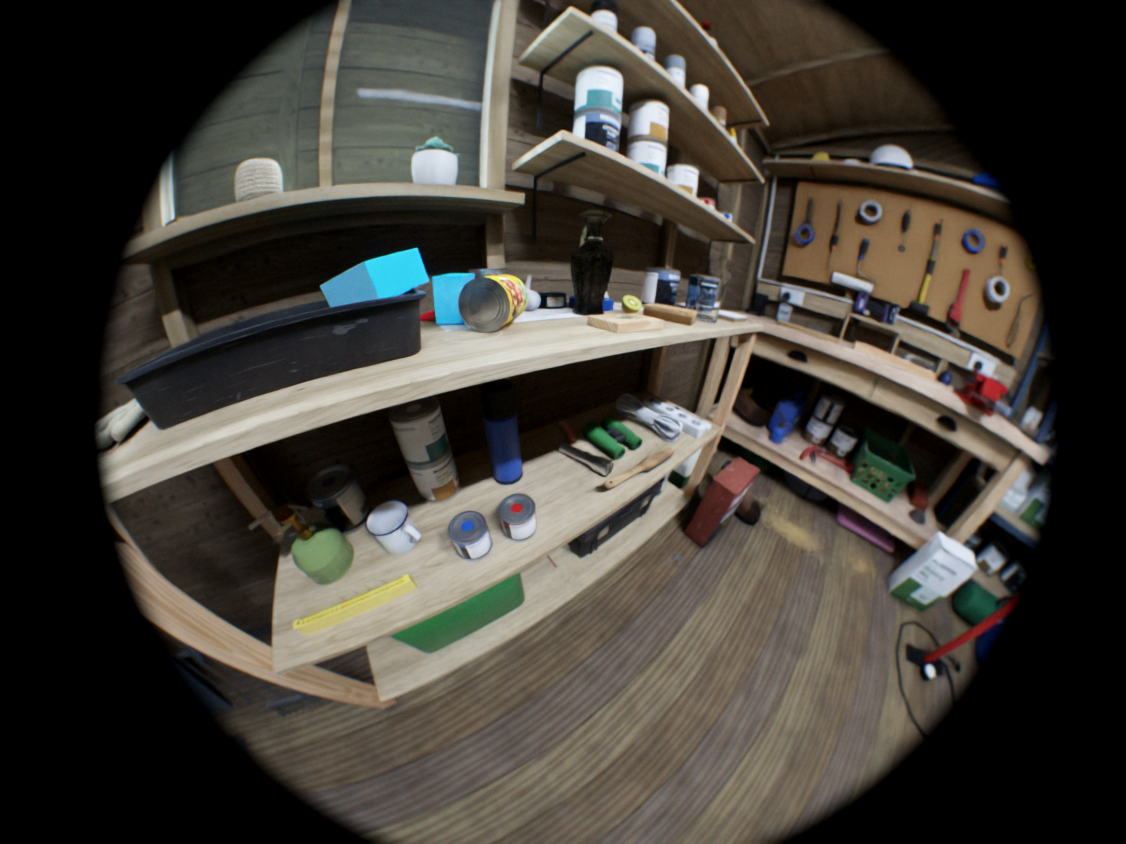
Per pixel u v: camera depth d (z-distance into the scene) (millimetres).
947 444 713
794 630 607
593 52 270
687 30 276
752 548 942
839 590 692
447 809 194
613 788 286
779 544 944
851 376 818
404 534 407
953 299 539
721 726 398
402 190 283
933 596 426
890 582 628
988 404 308
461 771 293
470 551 411
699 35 283
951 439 487
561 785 293
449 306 357
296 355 162
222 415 118
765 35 299
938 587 415
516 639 647
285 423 130
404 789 209
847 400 1208
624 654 620
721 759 315
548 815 220
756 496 1217
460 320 372
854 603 624
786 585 769
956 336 579
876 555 782
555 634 673
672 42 332
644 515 1013
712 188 909
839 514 1020
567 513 550
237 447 108
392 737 322
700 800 226
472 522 434
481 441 776
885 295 844
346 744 255
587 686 536
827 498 1164
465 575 403
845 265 969
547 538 491
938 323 664
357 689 319
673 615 727
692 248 1004
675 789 266
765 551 921
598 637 669
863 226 806
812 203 963
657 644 643
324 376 190
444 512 521
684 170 559
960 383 616
